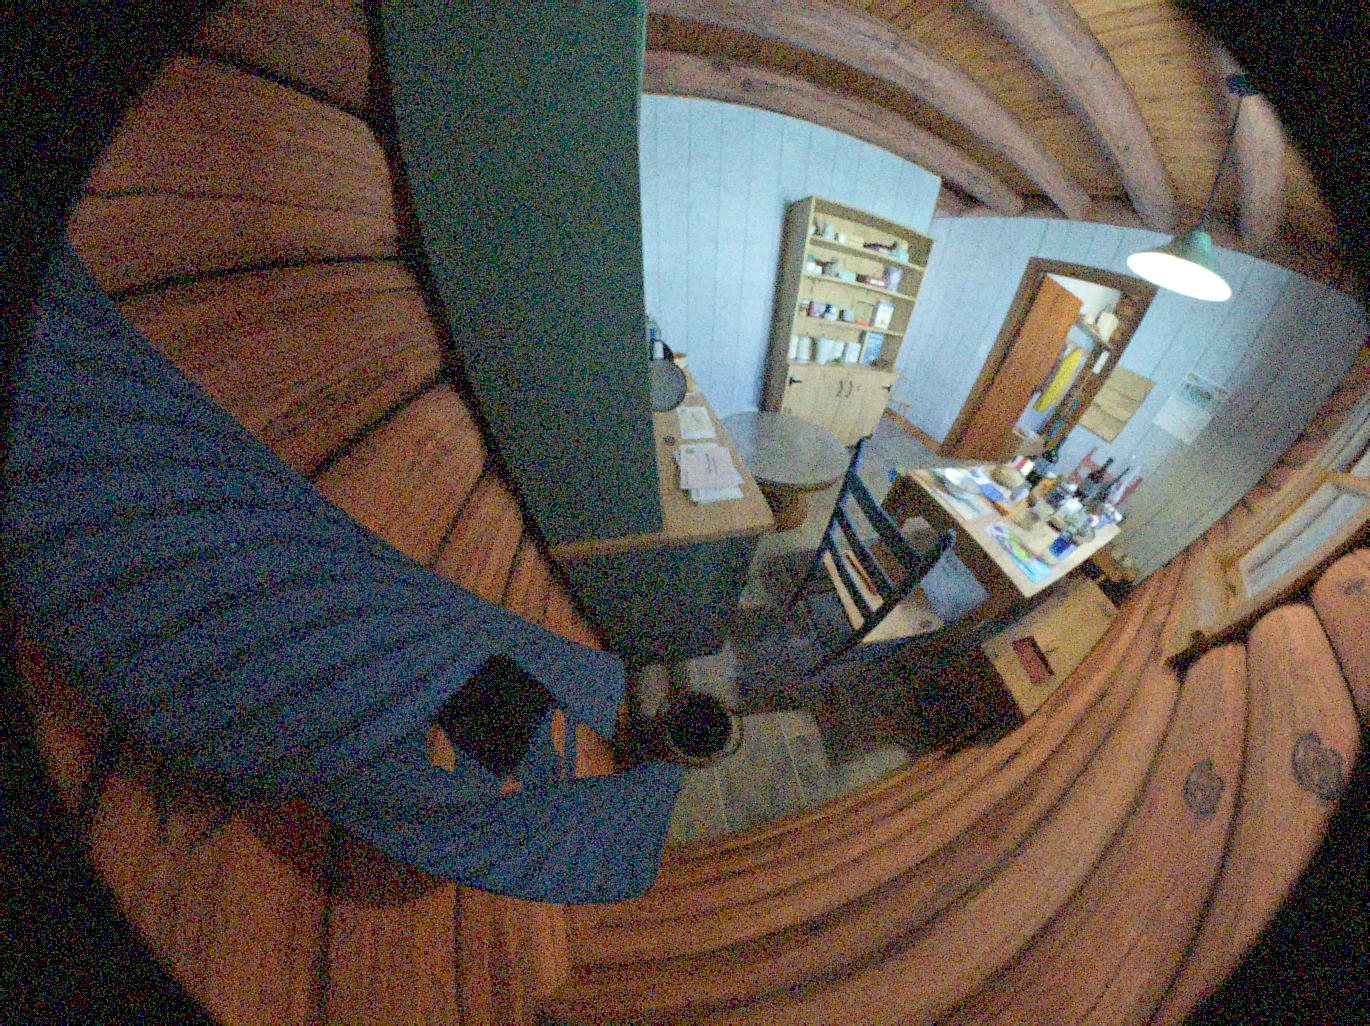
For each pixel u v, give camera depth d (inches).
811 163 44.40
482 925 4.67
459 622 4.88
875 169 44.74
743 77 27.33
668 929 10.45
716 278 63.81
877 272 65.38
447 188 5.54
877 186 48.05
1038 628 29.41
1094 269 32.37
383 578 3.02
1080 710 16.34
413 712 2.18
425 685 2.58
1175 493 26.74
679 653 42.38
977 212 56.08
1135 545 36.88
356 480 6.18
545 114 4.83
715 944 9.09
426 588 4.38
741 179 46.79
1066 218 32.80
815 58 22.55
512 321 9.74
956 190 55.85
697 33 19.49
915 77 17.25
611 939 9.51
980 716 33.67
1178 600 14.64
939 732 34.18
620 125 5.64
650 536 20.87
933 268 82.43
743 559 26.10
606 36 3.29
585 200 7.29
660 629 34.09
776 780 32.00
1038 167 23.68
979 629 47.21
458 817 3.27
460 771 7.52
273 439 3.40
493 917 5.21
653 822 5.98
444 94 3.27
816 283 67.08
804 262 54.60
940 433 101.71
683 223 52.90
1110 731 10.39
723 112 35.30
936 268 81.17
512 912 6.02
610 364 12.17
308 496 2.15
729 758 34.45
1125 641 20.55
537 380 11.83
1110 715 11.61
